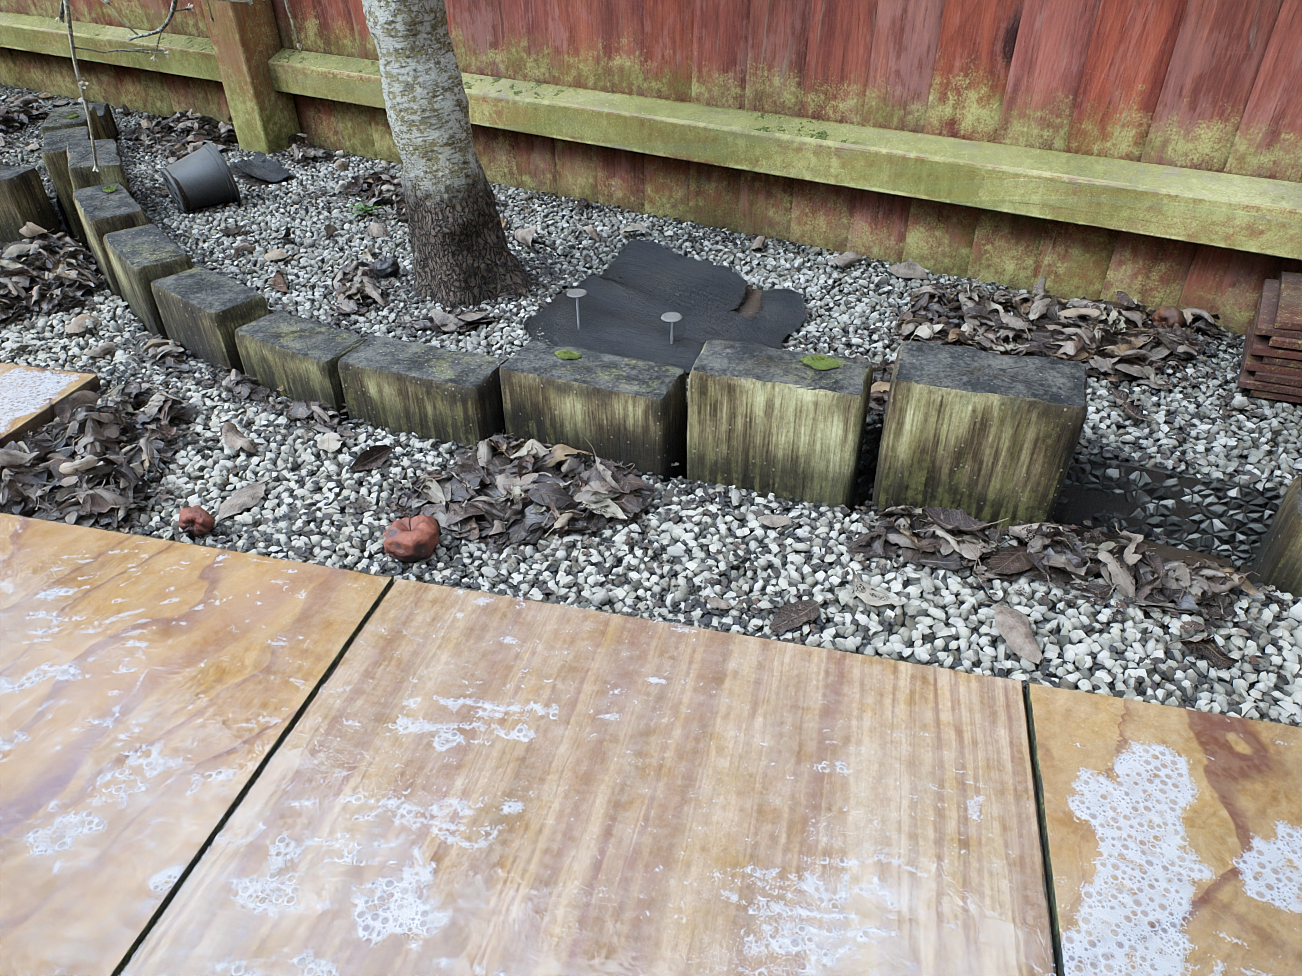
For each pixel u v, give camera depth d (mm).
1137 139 1217
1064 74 1226
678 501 1051
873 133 1369
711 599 908
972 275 1411
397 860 669
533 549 989
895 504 1032
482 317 1307
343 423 1200
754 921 628
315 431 1192
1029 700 790
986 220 1359
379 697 796
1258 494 970
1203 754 737
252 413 1228
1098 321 1252
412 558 962
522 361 1120
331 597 900
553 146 1726
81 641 856
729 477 1075
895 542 966
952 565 944
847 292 1374
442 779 726
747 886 649
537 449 1084
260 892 650
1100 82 1204
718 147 1481
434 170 1274
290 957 612
